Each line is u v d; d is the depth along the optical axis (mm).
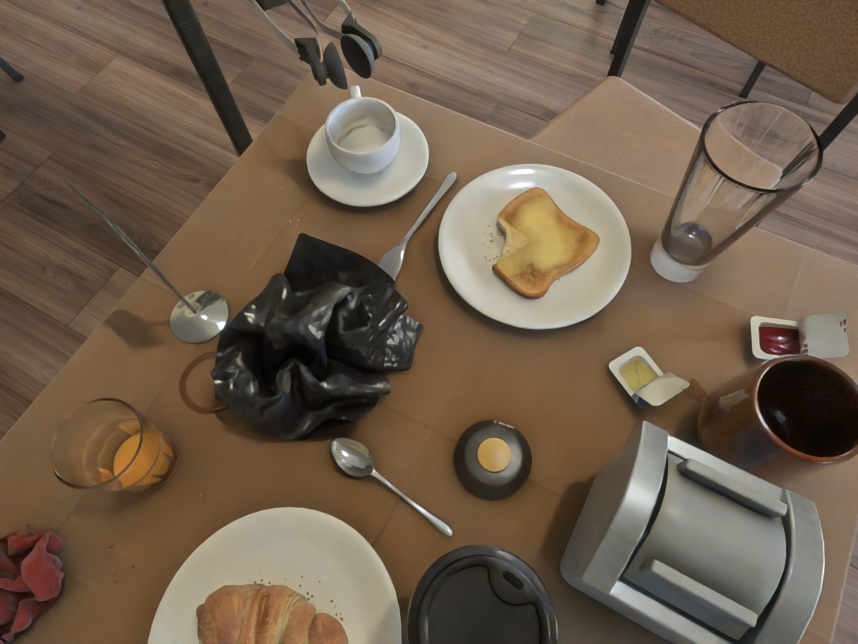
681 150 1033
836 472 517
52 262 1508
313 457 533
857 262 1449
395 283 605
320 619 443
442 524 502
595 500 453
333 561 485
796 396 489
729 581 337
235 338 577
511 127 1656
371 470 517
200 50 991
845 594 1150
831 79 859
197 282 612
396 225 635
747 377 442
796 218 1506
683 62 1739
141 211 1567
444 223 609
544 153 670
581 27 1811
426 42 1803
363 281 596
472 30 1819
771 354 556
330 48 499
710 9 921
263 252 625
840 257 1456
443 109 702
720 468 389
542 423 540
